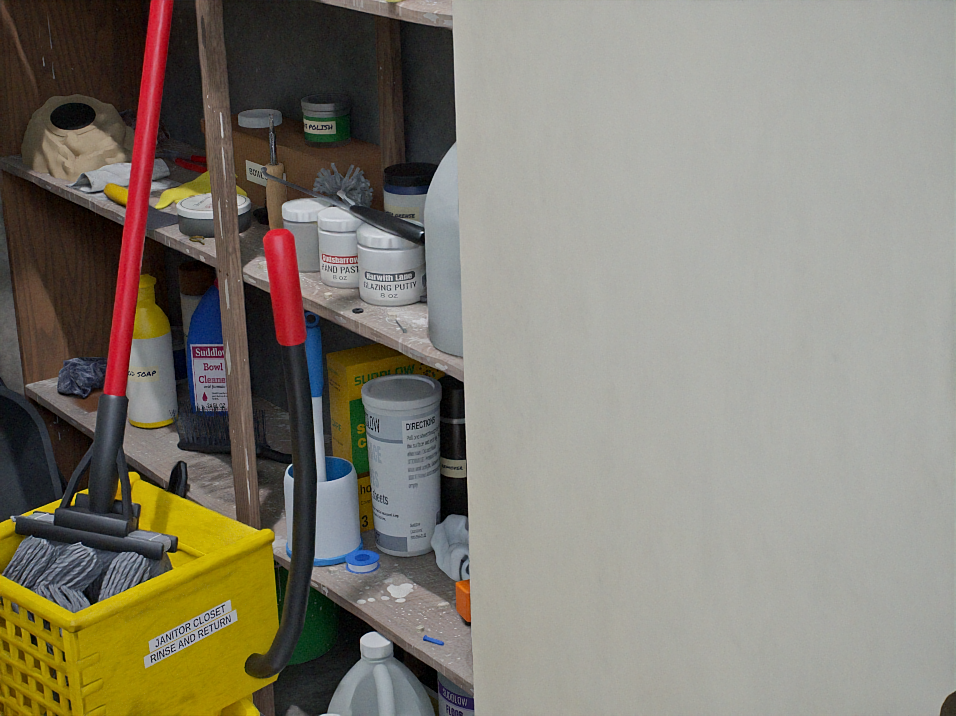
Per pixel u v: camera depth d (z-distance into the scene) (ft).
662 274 4.350
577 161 4.693
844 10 3.484
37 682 7.396
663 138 4.239
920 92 3.303
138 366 10.474
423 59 8.874
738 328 4.050
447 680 8.898
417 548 8.958
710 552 4.343
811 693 4.003
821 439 3.800
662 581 4.611
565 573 5.192
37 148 10.486
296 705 9.769
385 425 8.728
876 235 3.500
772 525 4.046
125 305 6.938
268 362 10.879
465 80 5.317
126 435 10.536
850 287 3.611
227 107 8.399
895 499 3.580
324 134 9.271
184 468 9.729
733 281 4.039
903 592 3.605
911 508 3.534
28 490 9.621
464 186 5.454
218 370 10.651
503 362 5.382
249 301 10.901
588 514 4.977
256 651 7.066
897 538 3.595
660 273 4.358
